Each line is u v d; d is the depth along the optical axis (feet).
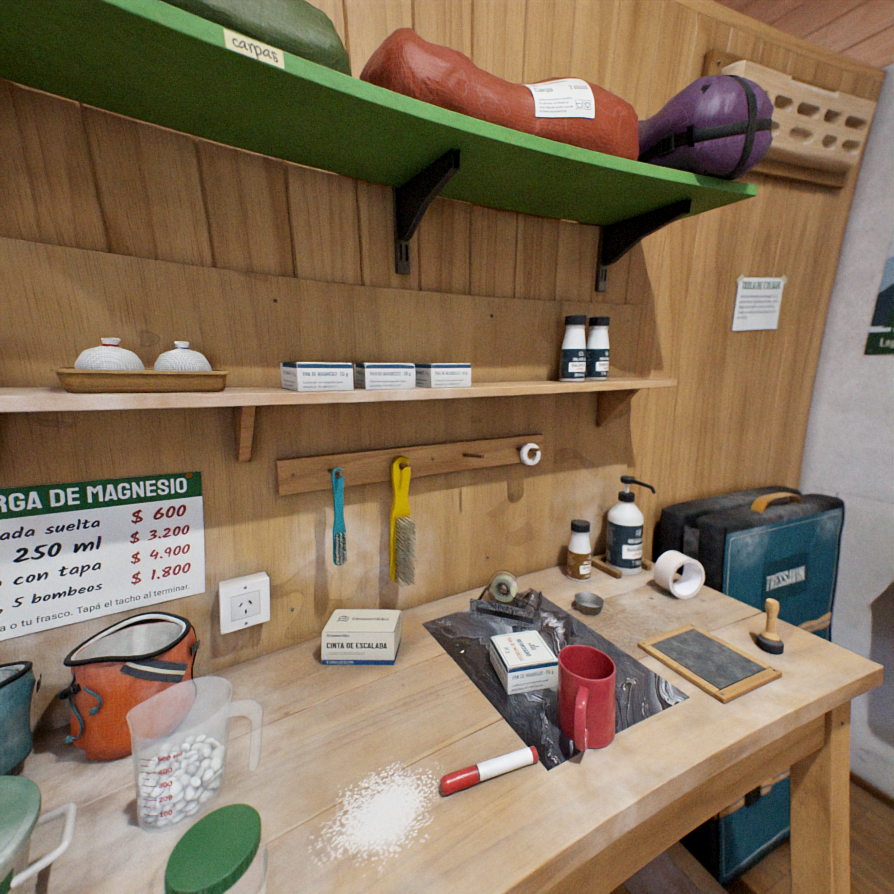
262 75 1.973
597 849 2.064
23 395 1.999
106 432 2.519
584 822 2.056
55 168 2.364
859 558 5.720
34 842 2.104
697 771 2.360
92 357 2.177
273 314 2.792
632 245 3.757
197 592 2.819
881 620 5.651
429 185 2.712
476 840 1.978
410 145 2.469
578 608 3.519
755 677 2.891
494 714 2.557
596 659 2.552
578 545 3.915
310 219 2.867
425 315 3.256
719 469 5.289
